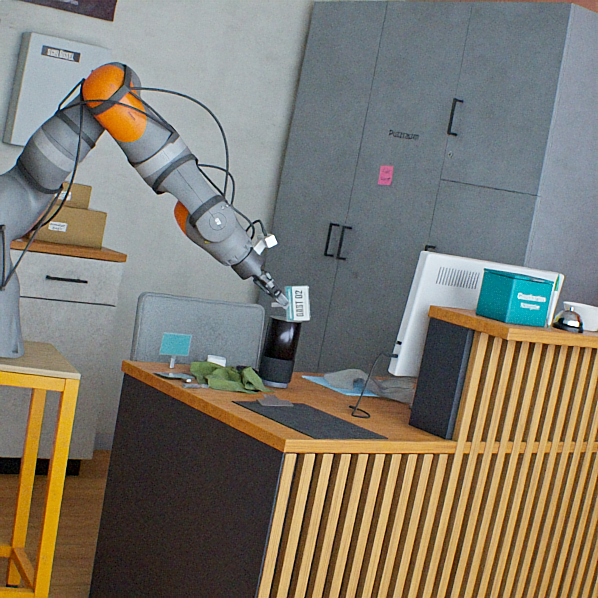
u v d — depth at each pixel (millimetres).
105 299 4480
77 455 4532
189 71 4986
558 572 3247
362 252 4774
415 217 4547
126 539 3059
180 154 2849
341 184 4916
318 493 2645
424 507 2880
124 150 2834
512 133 4183
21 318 4284
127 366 3126
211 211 2844
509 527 3072
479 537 3006
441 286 3052
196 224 2850
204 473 2799
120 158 4873
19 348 2948
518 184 4141
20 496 3233
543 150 4061
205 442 2807
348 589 2762
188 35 4948
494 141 4250
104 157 4828
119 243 4948
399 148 4653
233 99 5145
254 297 5414
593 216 4269
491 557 3053
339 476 2673
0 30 4445
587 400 3164
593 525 3302
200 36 4984
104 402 5048
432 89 4532
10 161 4583
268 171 5328
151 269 5065
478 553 3017
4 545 3246
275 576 2644
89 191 4535
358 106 4874
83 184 4575
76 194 4494
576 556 3283
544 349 3029
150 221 5017
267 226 5382
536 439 3087
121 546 3077
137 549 3012
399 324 4564
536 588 3225
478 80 4339
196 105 5040
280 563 2634
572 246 4228
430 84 4543
